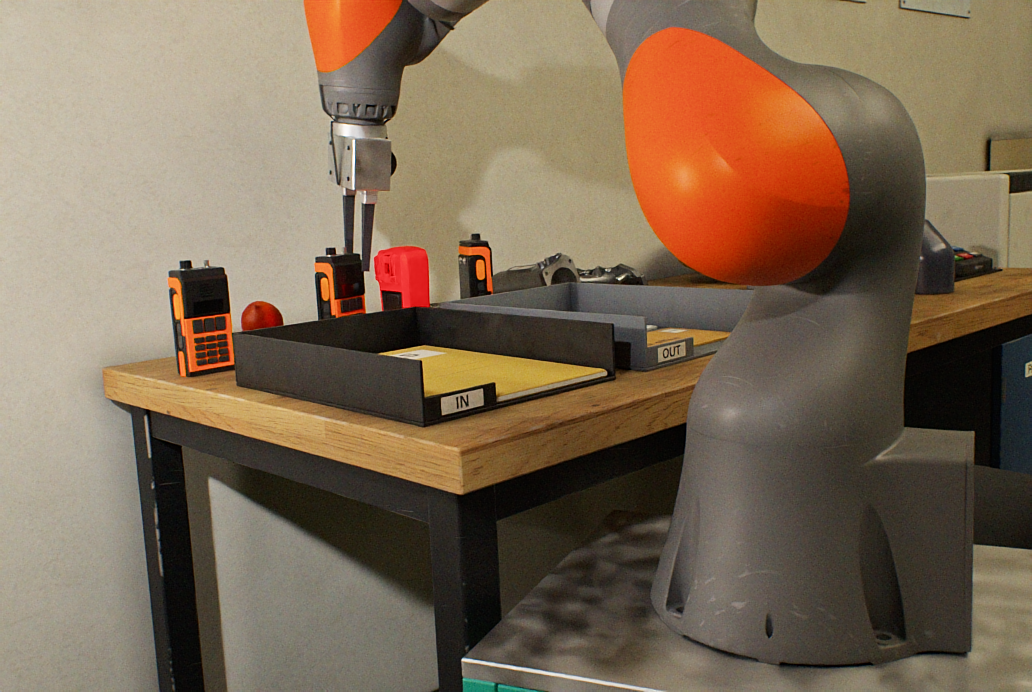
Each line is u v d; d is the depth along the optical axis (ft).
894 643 2.550
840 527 2.560
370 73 4.195
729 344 2.842
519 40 5.929
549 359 3.739
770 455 2.584
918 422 7.089
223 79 4.696
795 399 2.577
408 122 5.426
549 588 3.075
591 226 6.479
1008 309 5.143
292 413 3.302
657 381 3.461
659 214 2.542
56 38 4.192
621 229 6.682
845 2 8.336
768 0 7.601
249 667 5.030
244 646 5.002
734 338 2.848
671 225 2.518
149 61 4.459
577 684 2.531
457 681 3.001
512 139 5.951
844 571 2.549
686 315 4.497
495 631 2.805
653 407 3.273
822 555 2.553
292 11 4.911
